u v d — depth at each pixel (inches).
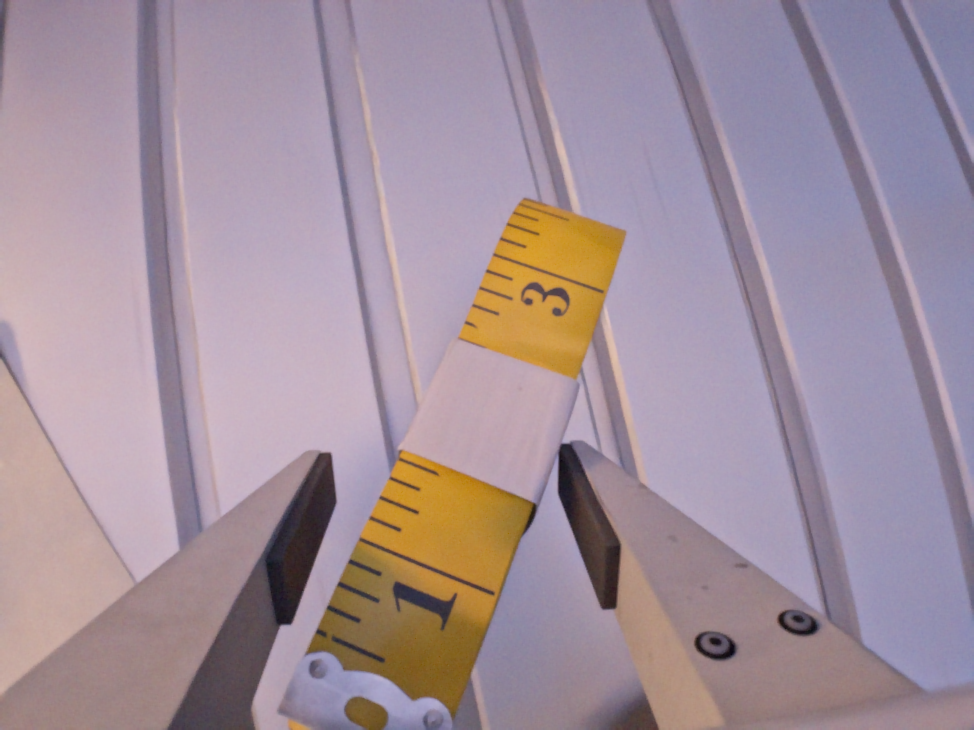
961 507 6.43
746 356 6.19
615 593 2.76
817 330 6.37
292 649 5.09
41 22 5.85
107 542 5.01
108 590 4.94
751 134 6.74
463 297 5.90
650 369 6.02
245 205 5.78
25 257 5.38
